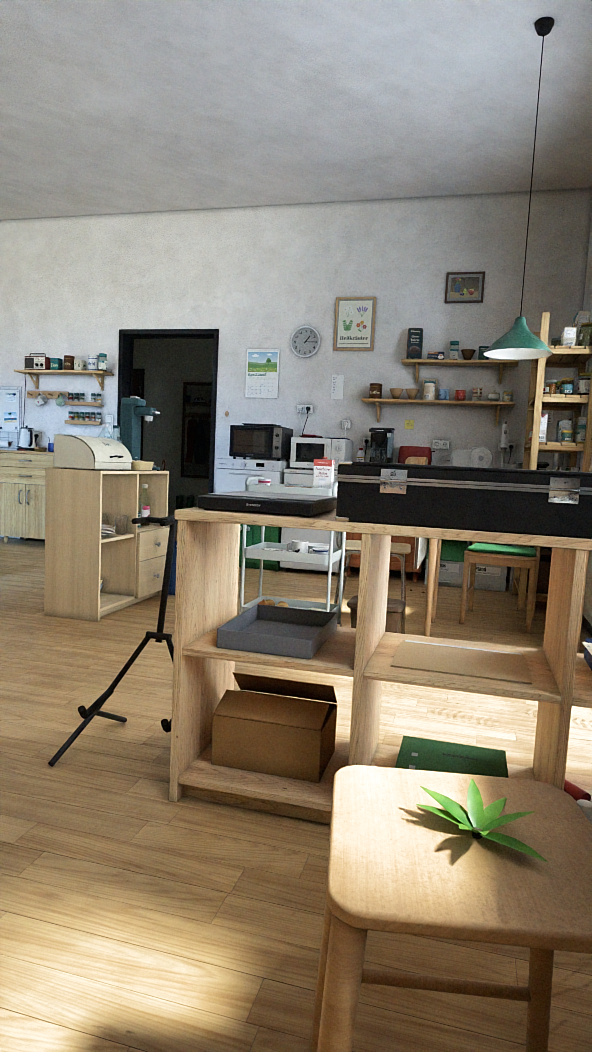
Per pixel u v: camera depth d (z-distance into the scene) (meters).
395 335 5.513
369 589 1.562
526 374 5.274
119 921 1.269
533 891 0.652
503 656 1.726
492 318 5.304
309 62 3.630
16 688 2.480
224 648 1.687
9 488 6.140
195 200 5.652
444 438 5.482
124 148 4.756
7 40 3.565
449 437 5.471
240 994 1.110
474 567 4.174
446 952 1.229
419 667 1.595
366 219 5.493
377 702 1.892
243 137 4.509
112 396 6.240
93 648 3.036
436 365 5.439
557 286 5.160
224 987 1.123
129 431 4.093
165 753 1.997
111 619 3.585
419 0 3.109
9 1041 1.000
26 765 1.879
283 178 5.129
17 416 6.508
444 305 5.391
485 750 1.837
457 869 0.682
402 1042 1.032
